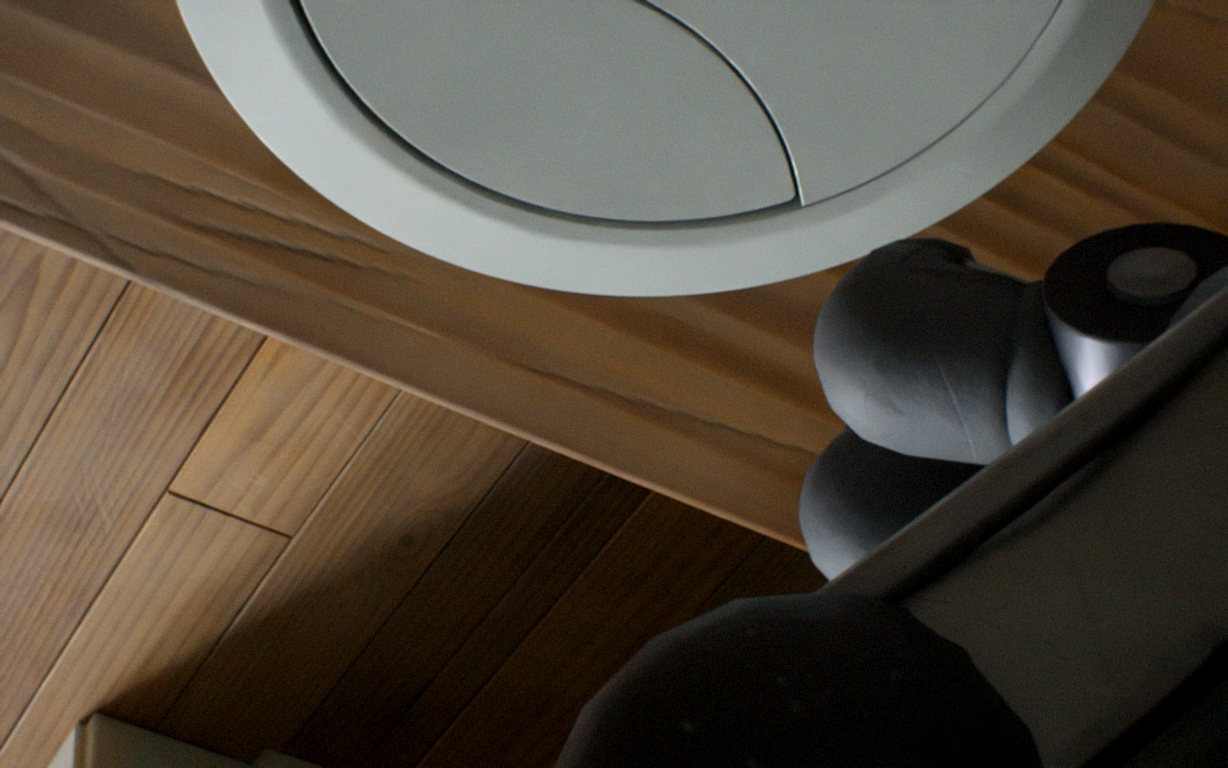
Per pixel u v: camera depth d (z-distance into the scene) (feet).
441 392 0.882
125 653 4.523
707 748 0.230
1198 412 0.260
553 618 4.566
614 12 0.667
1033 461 0.260
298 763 4.784
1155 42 0.801
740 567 4.520
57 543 4.299
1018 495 0.259
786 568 4.532
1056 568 0.249
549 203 0.712
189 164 0.798
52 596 4.394
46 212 0.805
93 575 4.365
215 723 4.691
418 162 0.697
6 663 4.514
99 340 3.975
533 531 4.395
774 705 0.230
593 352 0.876
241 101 0.684
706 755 0.229
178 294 0.838
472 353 0.870
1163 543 0.250
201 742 4.729
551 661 4.652
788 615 0.243
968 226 0.851
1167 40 0.800
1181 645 0.244
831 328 0.405
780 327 0.876
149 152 0.793
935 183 0.724
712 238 0.728
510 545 4.415
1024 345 0.384
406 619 4.528
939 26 0.680
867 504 0.435
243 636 4.520
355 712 4.705
